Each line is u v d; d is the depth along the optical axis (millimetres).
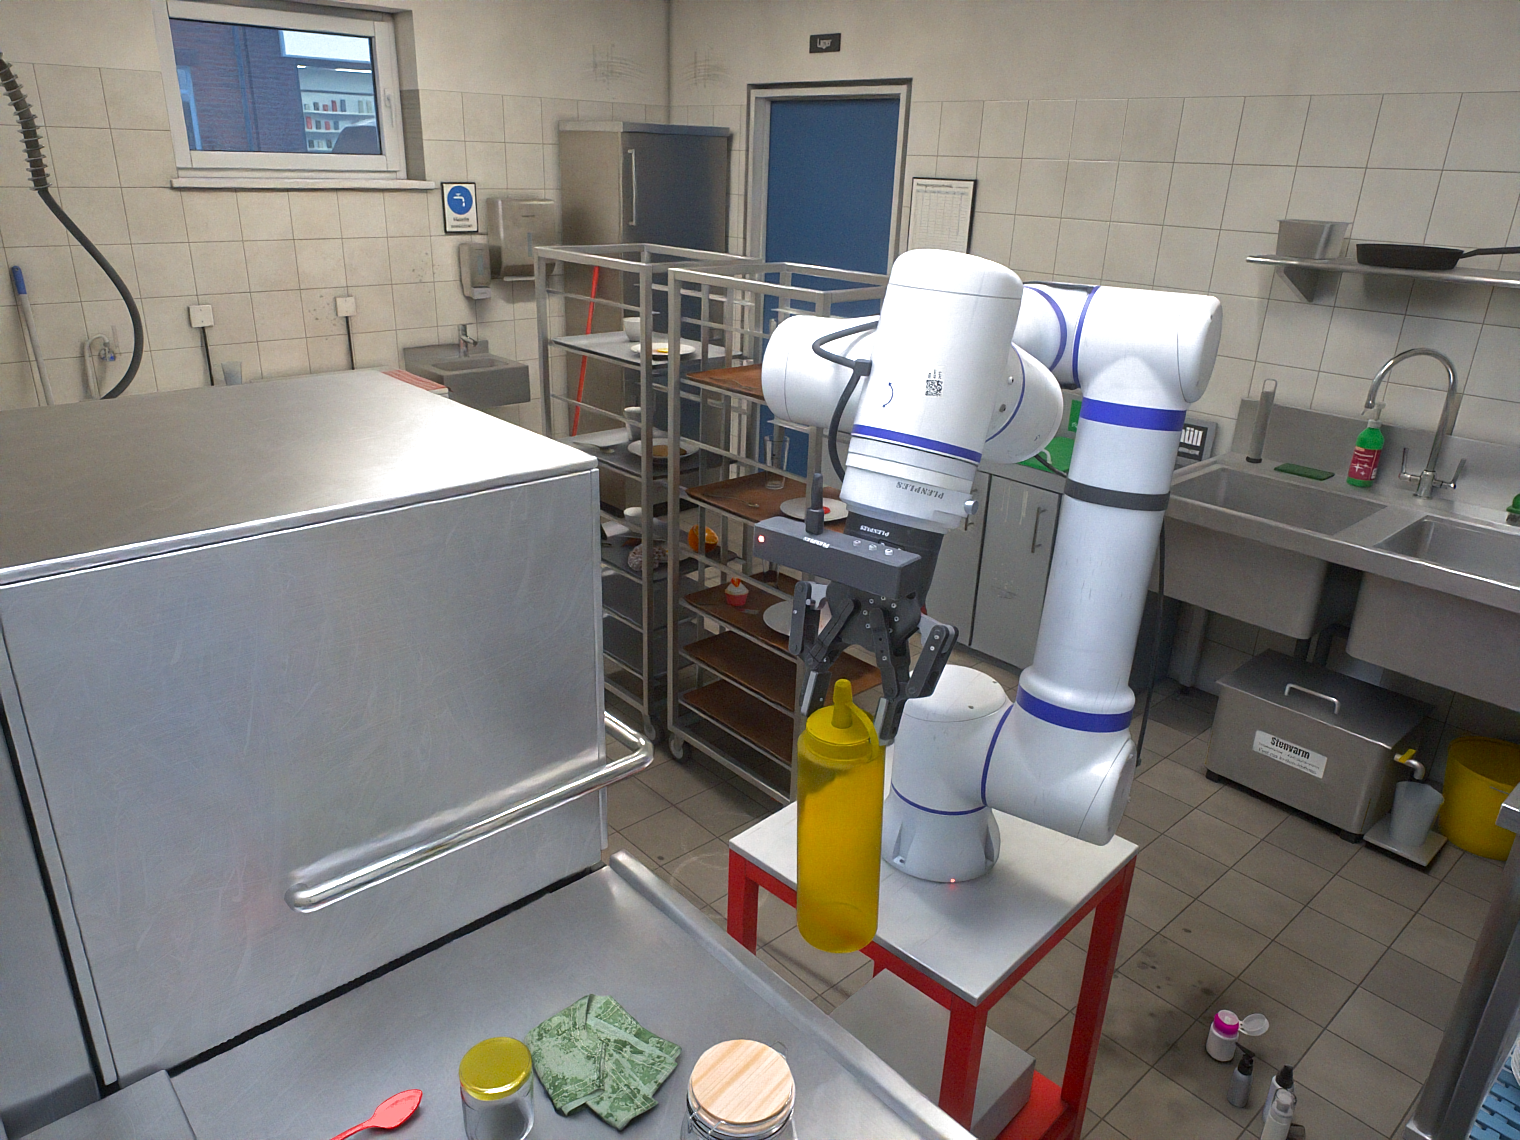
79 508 988
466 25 4497
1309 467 3342
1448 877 2847
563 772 1318
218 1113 1033
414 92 4475
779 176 4957
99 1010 1009
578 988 1202
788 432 5310
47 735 905
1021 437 869
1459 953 2569
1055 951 2533
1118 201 3647
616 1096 1051
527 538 1178
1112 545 1351
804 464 5275
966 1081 1411
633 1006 1179
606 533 3588
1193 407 3612
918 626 781
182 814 1006
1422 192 2974
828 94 4504
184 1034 1075
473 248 4700
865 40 4296
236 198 4101
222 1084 1065
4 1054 974
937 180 4170
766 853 1624
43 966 974
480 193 4760
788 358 932
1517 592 2427
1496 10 2760
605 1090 1057
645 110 5205
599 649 1298
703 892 2696
